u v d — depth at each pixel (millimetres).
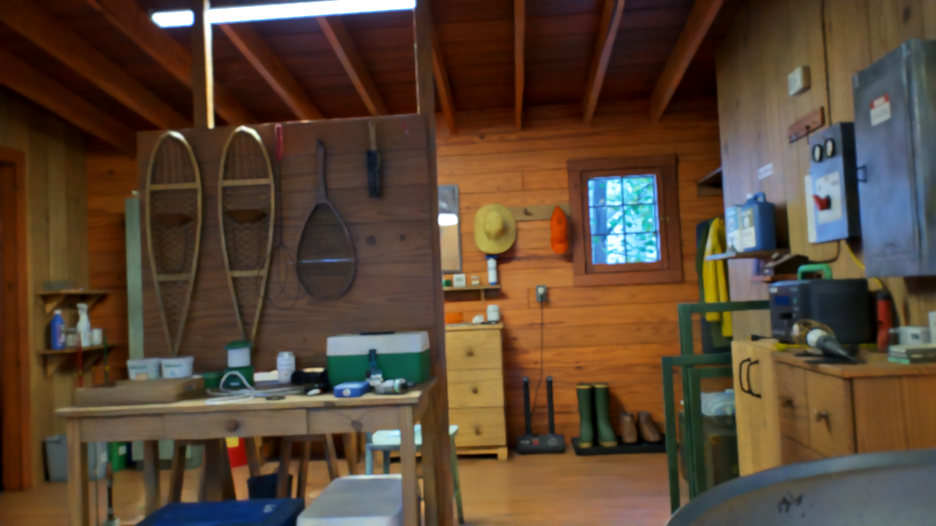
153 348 2968
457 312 5048
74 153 5181
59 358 4720
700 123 5058
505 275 5101
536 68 4491
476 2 3666
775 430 2545
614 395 5024
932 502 163
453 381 4668
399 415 2337
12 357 4480
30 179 4694
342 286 2930
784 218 3395
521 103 4611
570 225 5086
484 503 3706
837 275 2867
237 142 2979
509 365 5076
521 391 5064
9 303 4495
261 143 2939
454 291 5097
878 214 2284
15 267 4506
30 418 4546
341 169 2949
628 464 4370
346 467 4656
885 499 163
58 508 4010
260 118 5140
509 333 5084
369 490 2647
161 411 2360
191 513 2612
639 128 5083
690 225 5035
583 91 4895
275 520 2509
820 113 2911
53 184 4924
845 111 2729
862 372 1897
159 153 2998
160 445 4784
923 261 2055
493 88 4777
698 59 4462
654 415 5002
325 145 2956
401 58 4272
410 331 2906
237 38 3585
